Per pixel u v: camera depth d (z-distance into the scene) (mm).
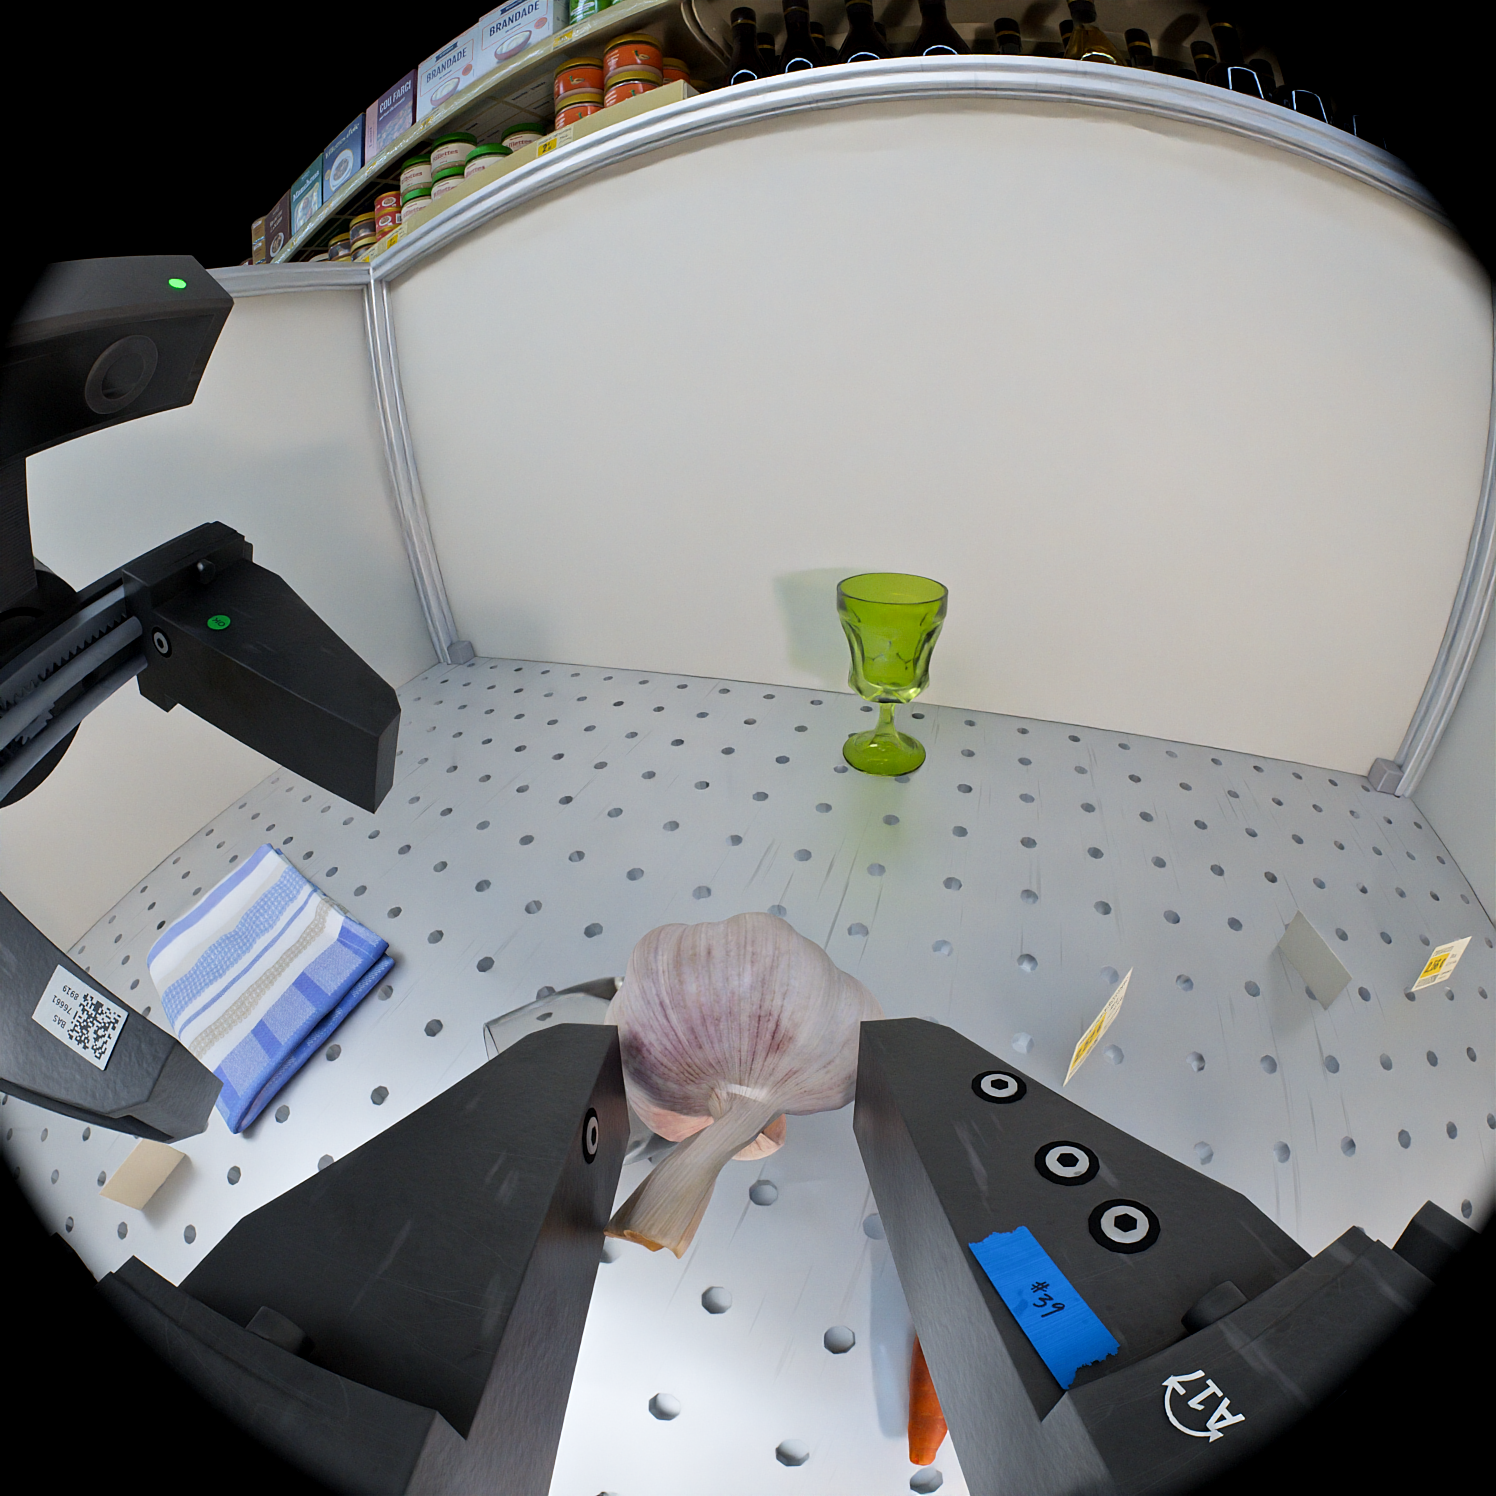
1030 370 337
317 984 249
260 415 384
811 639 541
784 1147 204
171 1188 123
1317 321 202
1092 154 210
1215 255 217
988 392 360
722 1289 157
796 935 103
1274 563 325
